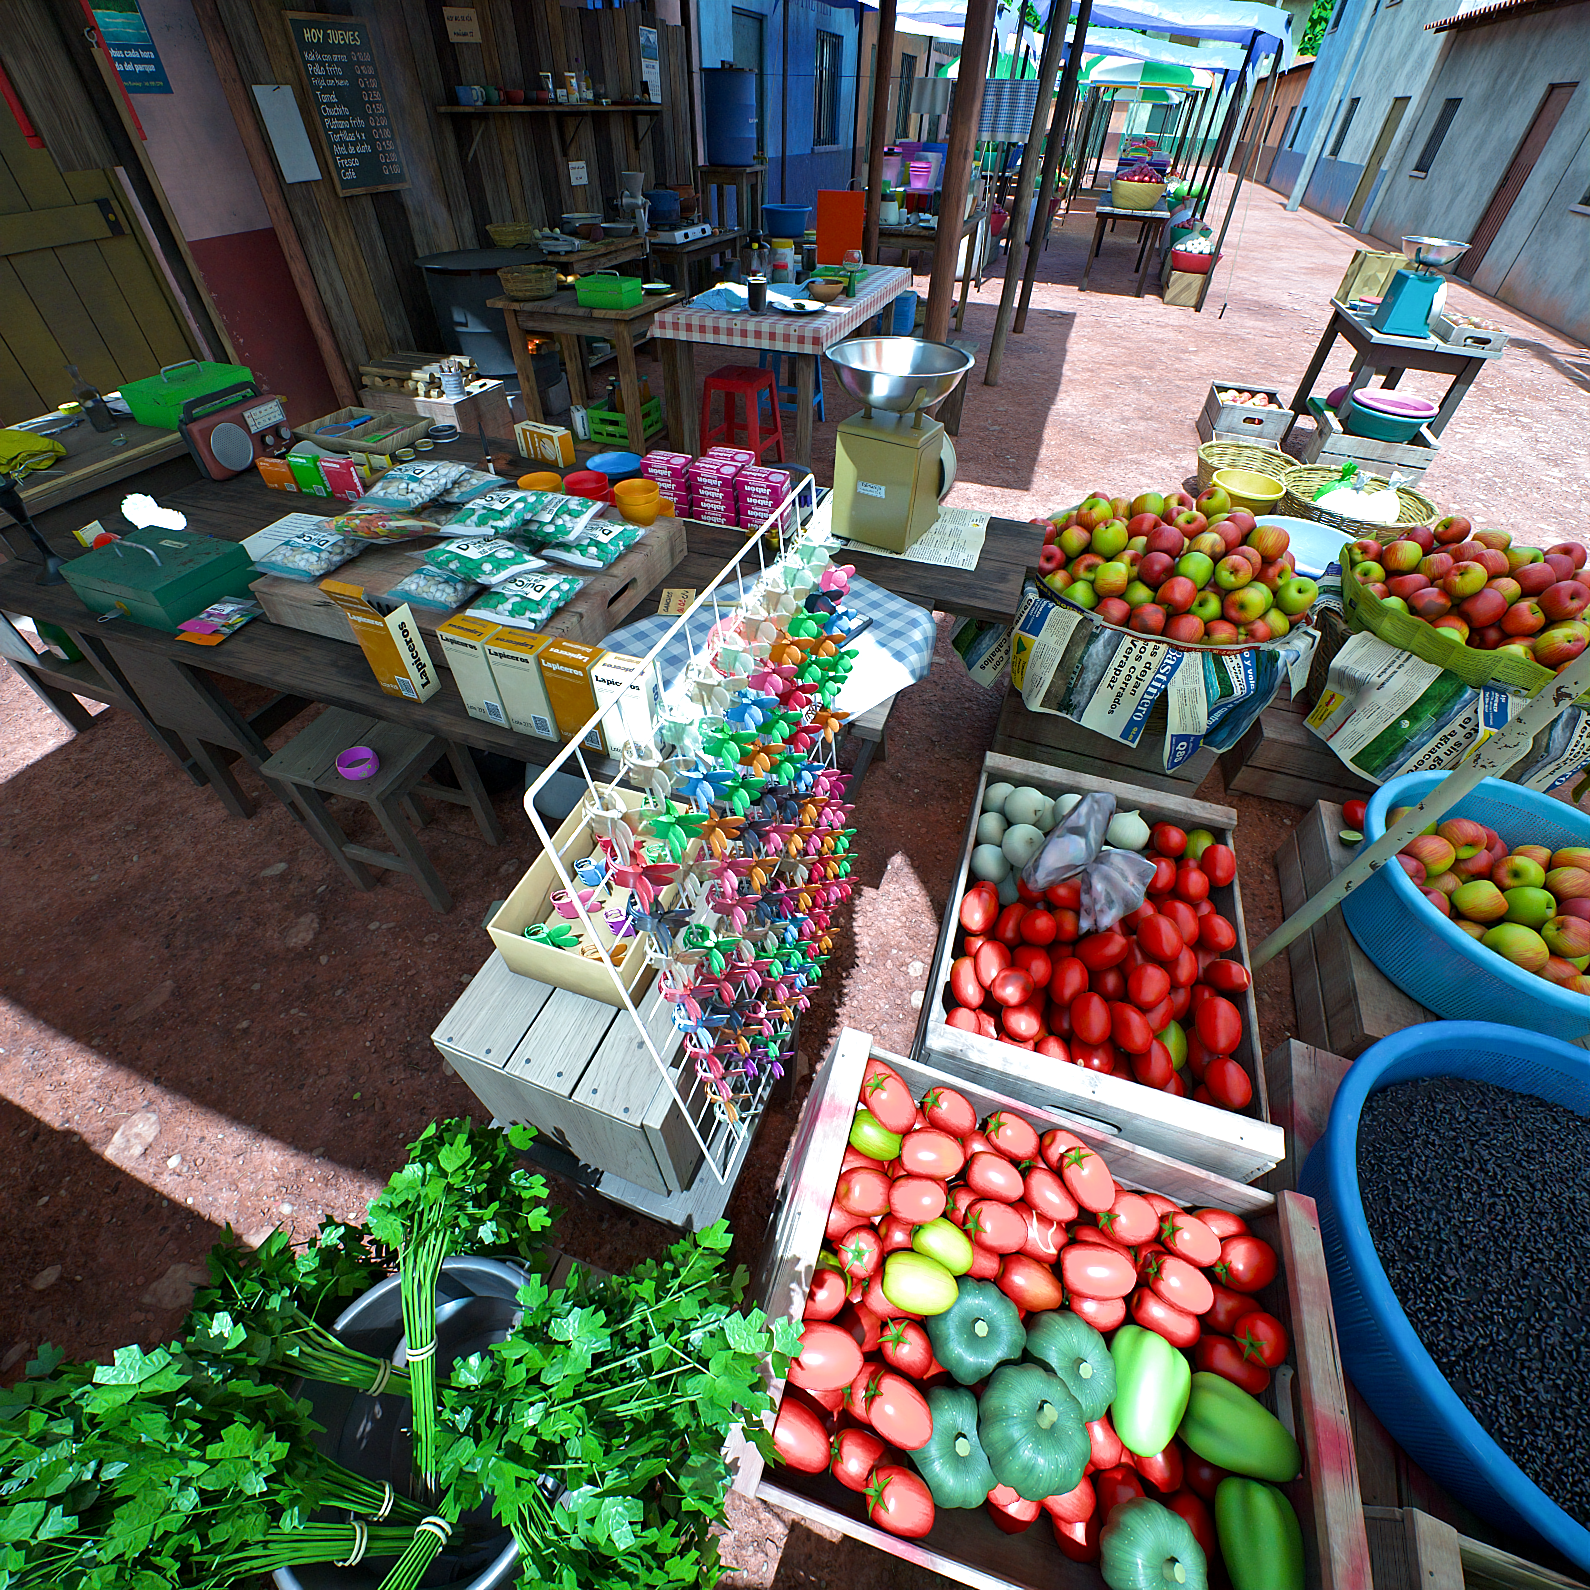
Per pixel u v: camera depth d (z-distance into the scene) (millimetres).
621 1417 459
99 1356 1017
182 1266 1104
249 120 2671
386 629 953
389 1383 554
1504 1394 720
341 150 3056
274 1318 520
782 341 2659
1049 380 4758
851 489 1362
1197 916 1107
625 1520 409
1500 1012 1129
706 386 3176
